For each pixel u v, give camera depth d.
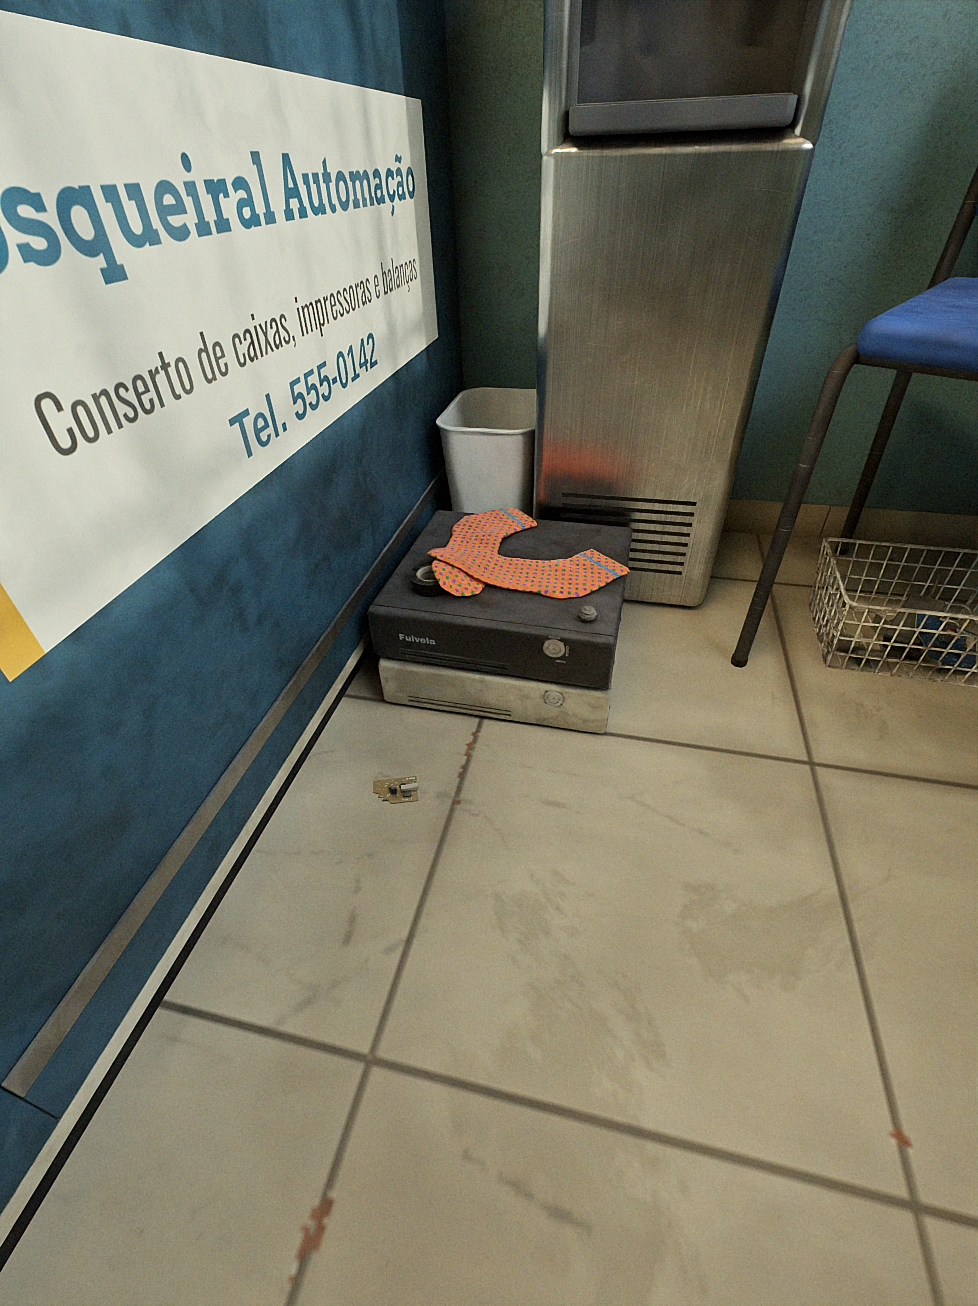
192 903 0.560
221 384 0.510
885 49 0.819
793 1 0.665
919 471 1.137
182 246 0.449
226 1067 0.548
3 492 0.342
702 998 0.581
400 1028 0.569
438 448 1.111
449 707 0.877
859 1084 0.524
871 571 1.154
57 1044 0.422
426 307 0.960
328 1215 0.469
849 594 1.097
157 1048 0.562
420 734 0.860
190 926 0.561
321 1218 0.468
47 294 0.353
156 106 0.411
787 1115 0.509
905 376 0.952
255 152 0.516
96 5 0.361
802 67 0.650
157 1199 0.479
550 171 0.722
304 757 0.824
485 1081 0.534
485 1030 0.565
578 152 0.706
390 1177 0.485
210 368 0.495
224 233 0.491
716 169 0.686
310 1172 0.489
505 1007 0.580
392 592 0.828
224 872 0.604
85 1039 0.453
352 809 0.763
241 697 0.596
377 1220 0.466
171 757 0.507
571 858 0.701
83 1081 0.456
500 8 0.878
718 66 0.709
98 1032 0.465
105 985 0.466
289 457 0.627
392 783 0.791
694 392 0.837
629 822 0.737
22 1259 0.455
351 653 0.842
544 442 0.929
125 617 0.440
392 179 0.783
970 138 0.853
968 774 0.777
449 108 0.961
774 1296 0.429
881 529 1.214
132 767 0.465
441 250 0.997
